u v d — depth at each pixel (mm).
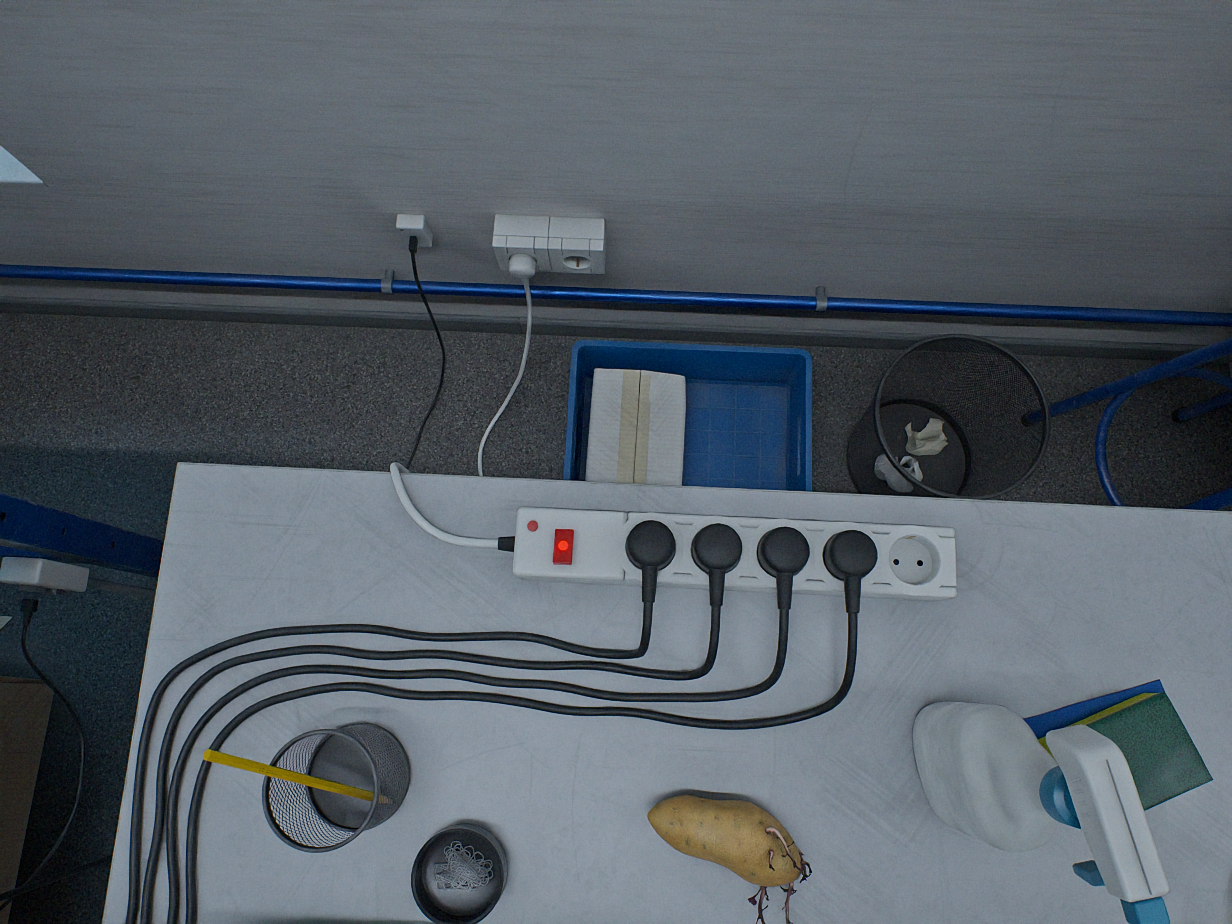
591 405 1531
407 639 756
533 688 740
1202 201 1160
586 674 746
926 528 725
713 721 730
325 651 748
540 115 1056
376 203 1278
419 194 1247
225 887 715
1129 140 1043
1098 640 743
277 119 1092
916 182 1152
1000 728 603
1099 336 1605
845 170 1134
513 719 739
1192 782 685
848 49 920
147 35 955
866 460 1492
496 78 994
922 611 751
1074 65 925
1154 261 1324
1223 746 722
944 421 1654
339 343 1718
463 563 769
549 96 1020
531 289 1470
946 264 1368
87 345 1729
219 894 714
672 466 1503
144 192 1282
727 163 1133
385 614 761
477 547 756
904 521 769
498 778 729
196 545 778
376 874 715
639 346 1524
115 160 1203
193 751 739
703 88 992
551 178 1189
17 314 1747
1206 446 1636
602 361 1598
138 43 969
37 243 1463
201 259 1489
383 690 740
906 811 717
